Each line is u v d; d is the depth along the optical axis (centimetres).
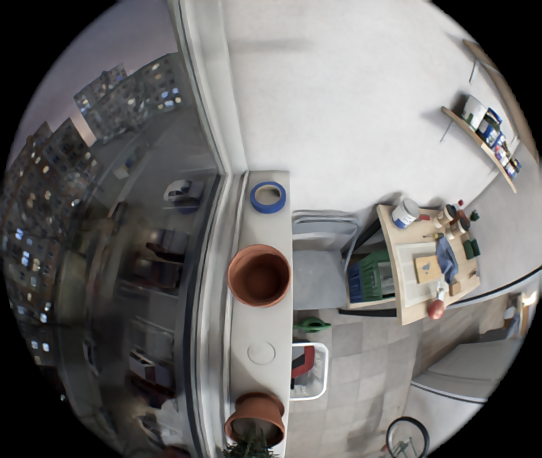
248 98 32.1
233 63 22.8
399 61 14.7
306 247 126.8
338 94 29.1
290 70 24.9
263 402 19.6
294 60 22.3
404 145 38.0
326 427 56.8
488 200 33.7
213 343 29.4
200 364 23.2
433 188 52.4
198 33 12.2
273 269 38.1
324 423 60.5
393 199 65.4
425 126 28.4
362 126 36.4
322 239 111.7
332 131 40.0
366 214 79.6
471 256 42.9
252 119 38.0
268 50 20.1
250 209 48.1
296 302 84.9
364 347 99.3
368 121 34.4
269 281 36.7
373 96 26.9
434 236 55.6
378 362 88.7
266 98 32.2
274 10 10.0
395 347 92.7
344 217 72.3
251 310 34.4
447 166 38.1
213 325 31.6
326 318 116.7
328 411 68.7
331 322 114.5
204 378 22.6
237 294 26.8
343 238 109.5
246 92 30.4
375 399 66.2
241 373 26.4
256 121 38.6
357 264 102.0
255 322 33.0
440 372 45.5
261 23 13.4
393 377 75.5
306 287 88.9
